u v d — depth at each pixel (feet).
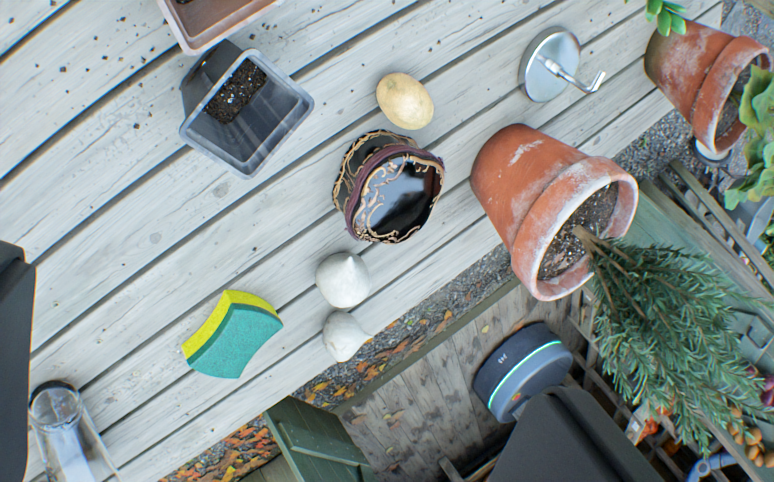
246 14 1.081
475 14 1.666
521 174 1.877
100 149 1.291
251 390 2.208
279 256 1.851
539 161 1.862
